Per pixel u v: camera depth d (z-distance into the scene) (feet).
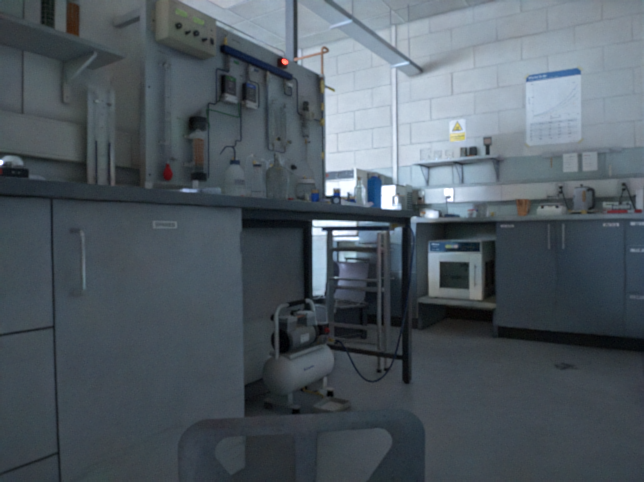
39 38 4.680
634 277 9.770
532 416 6.584
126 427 3.495
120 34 6.030
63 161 5.432
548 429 6.130
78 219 3.192
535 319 10.864
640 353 9.786
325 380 7.616
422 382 8.197
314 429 2.794
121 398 3.463
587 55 12.091
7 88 4.907
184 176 6.086
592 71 12.039
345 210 5.971
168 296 3.827
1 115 4.718
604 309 10.087
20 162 3.049
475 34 13.662
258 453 5.582
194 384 4.053
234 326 4.465
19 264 2.872
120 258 3.463
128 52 6.134
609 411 6.677
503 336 11.480
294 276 9.003
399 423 2.860
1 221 2.784
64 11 5.406
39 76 5.186
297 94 7.979
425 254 13.000
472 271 11.821
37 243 2.963
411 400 7.322
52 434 3.031
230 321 4.421
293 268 8.976
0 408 2.770
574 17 12.229
